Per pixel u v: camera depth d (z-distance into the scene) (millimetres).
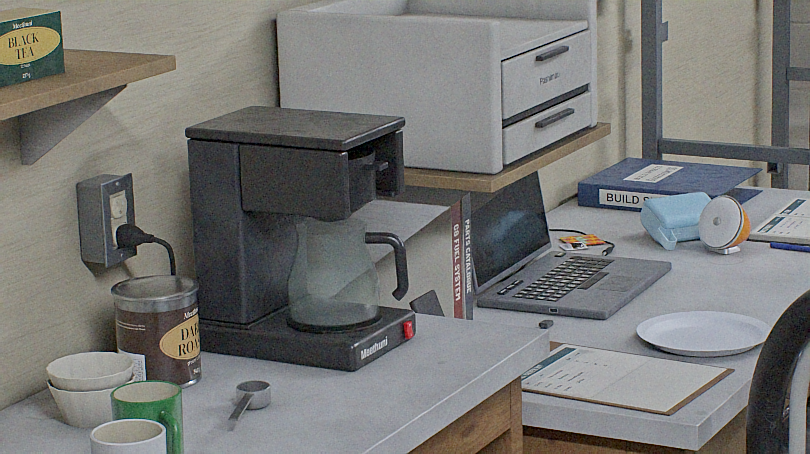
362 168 2721
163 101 2881
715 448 3032
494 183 2946
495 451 2889
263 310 2818
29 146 2604
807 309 2740
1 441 2503
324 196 2676
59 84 2370
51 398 2654
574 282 3517
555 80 3120
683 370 3086
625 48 4371
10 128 2590
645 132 4369
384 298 3269
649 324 3278
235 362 2777
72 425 2546
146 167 2859
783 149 4239
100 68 2468
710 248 3753
